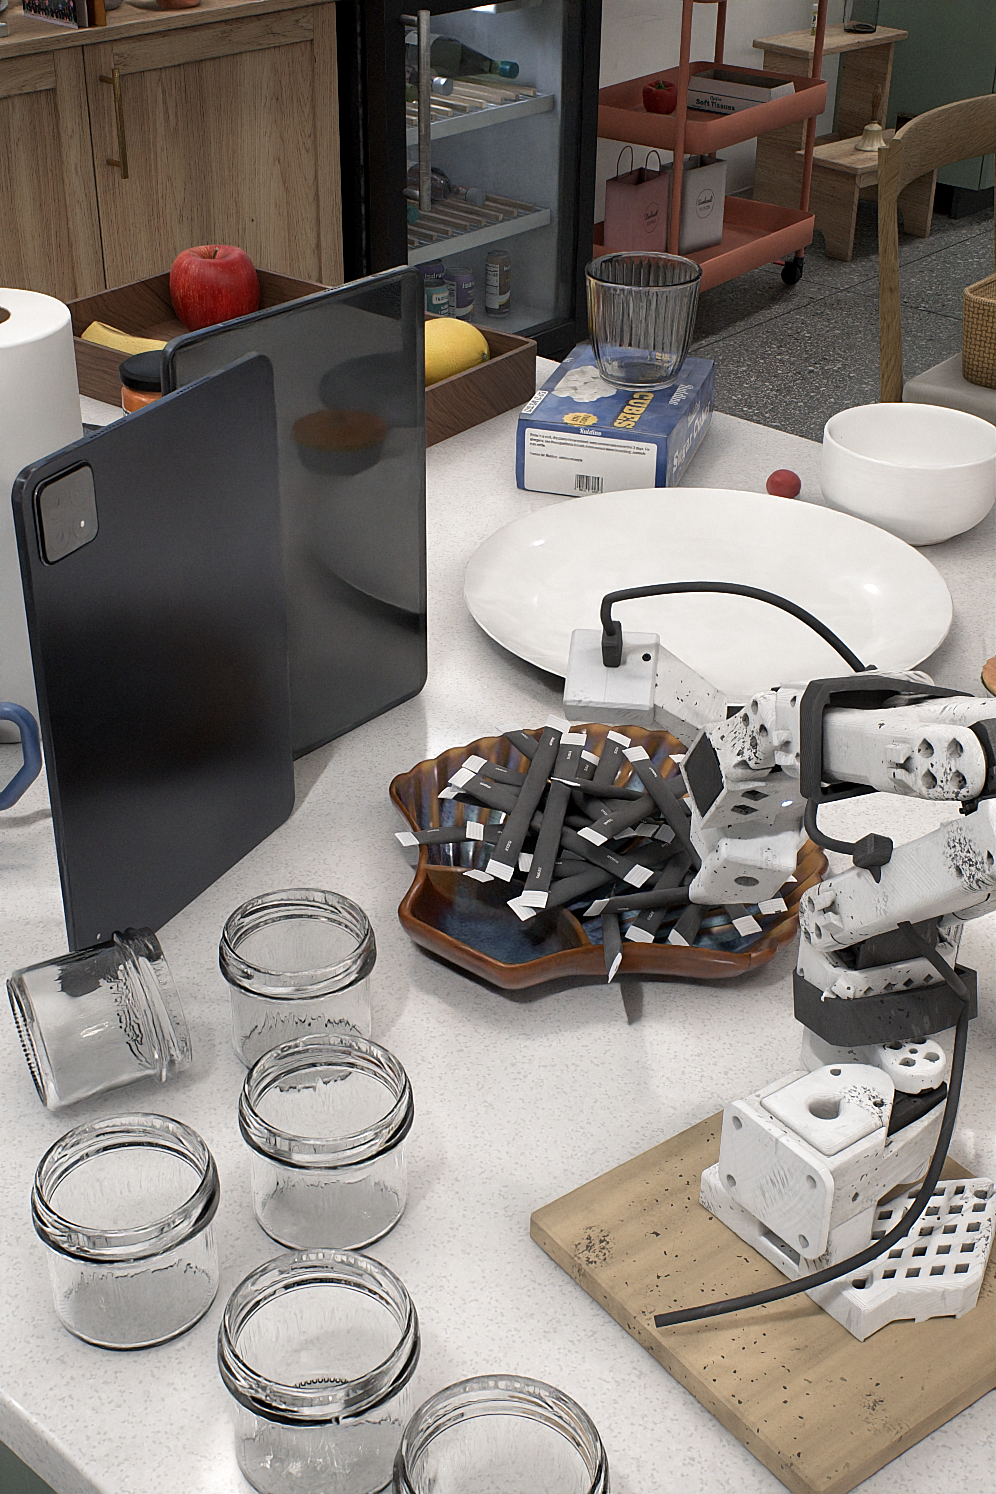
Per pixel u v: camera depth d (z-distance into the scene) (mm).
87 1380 676
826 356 4313
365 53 3376
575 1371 682
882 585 1204
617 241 4416
